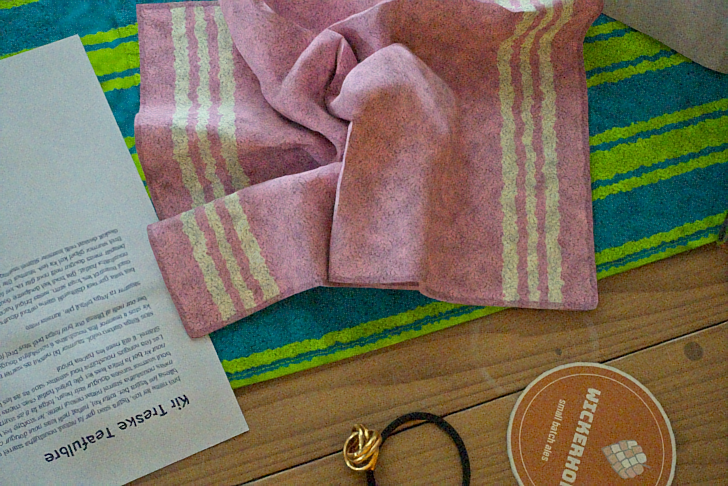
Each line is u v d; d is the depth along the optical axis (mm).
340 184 633
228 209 649
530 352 663
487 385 653
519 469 635
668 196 703
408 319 659
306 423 636
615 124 719
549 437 643
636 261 686
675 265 691
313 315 655
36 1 714
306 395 642
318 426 636
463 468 631
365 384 647
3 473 611
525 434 642
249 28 678
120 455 619
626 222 694
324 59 670
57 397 625
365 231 639
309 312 656
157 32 709
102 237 661
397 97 637
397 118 639
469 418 645
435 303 664
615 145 713
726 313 683
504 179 687
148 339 640
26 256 653
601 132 716
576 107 716
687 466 646
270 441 631
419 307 663
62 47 703
